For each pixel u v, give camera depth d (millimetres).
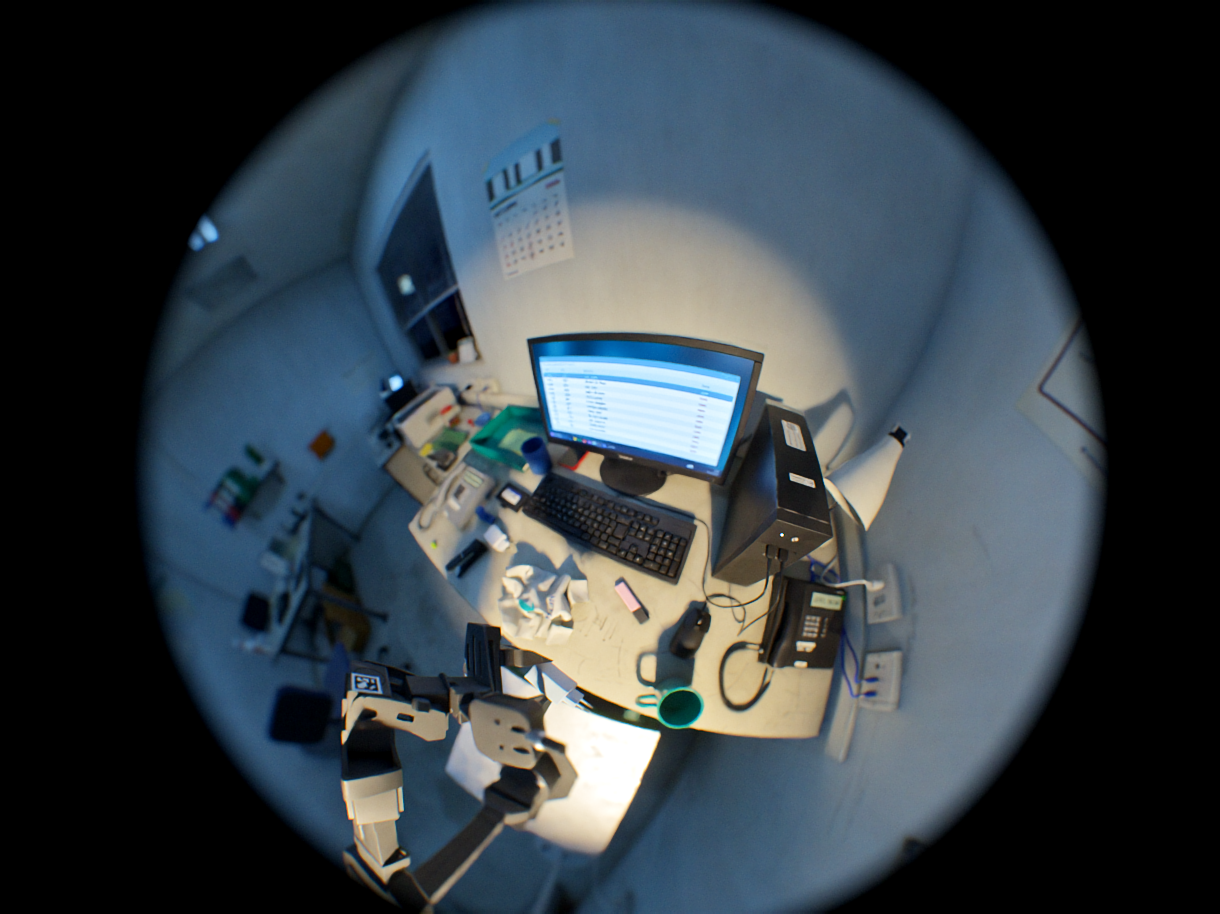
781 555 229
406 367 1266
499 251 390
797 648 247
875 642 143
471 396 1056
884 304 139
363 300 706
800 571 385
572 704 150
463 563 461
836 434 410
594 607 404
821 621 260
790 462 258
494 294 527
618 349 372
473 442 764
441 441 872
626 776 159
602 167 168
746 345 402
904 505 198
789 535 212
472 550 461
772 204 138
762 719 180
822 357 315
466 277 484
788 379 402
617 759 195
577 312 512
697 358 328
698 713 184
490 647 142
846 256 132
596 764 185
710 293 351
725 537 435
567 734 242
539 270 429
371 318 886
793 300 269
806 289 235
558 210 274
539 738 54
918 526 147
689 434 431
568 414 527
